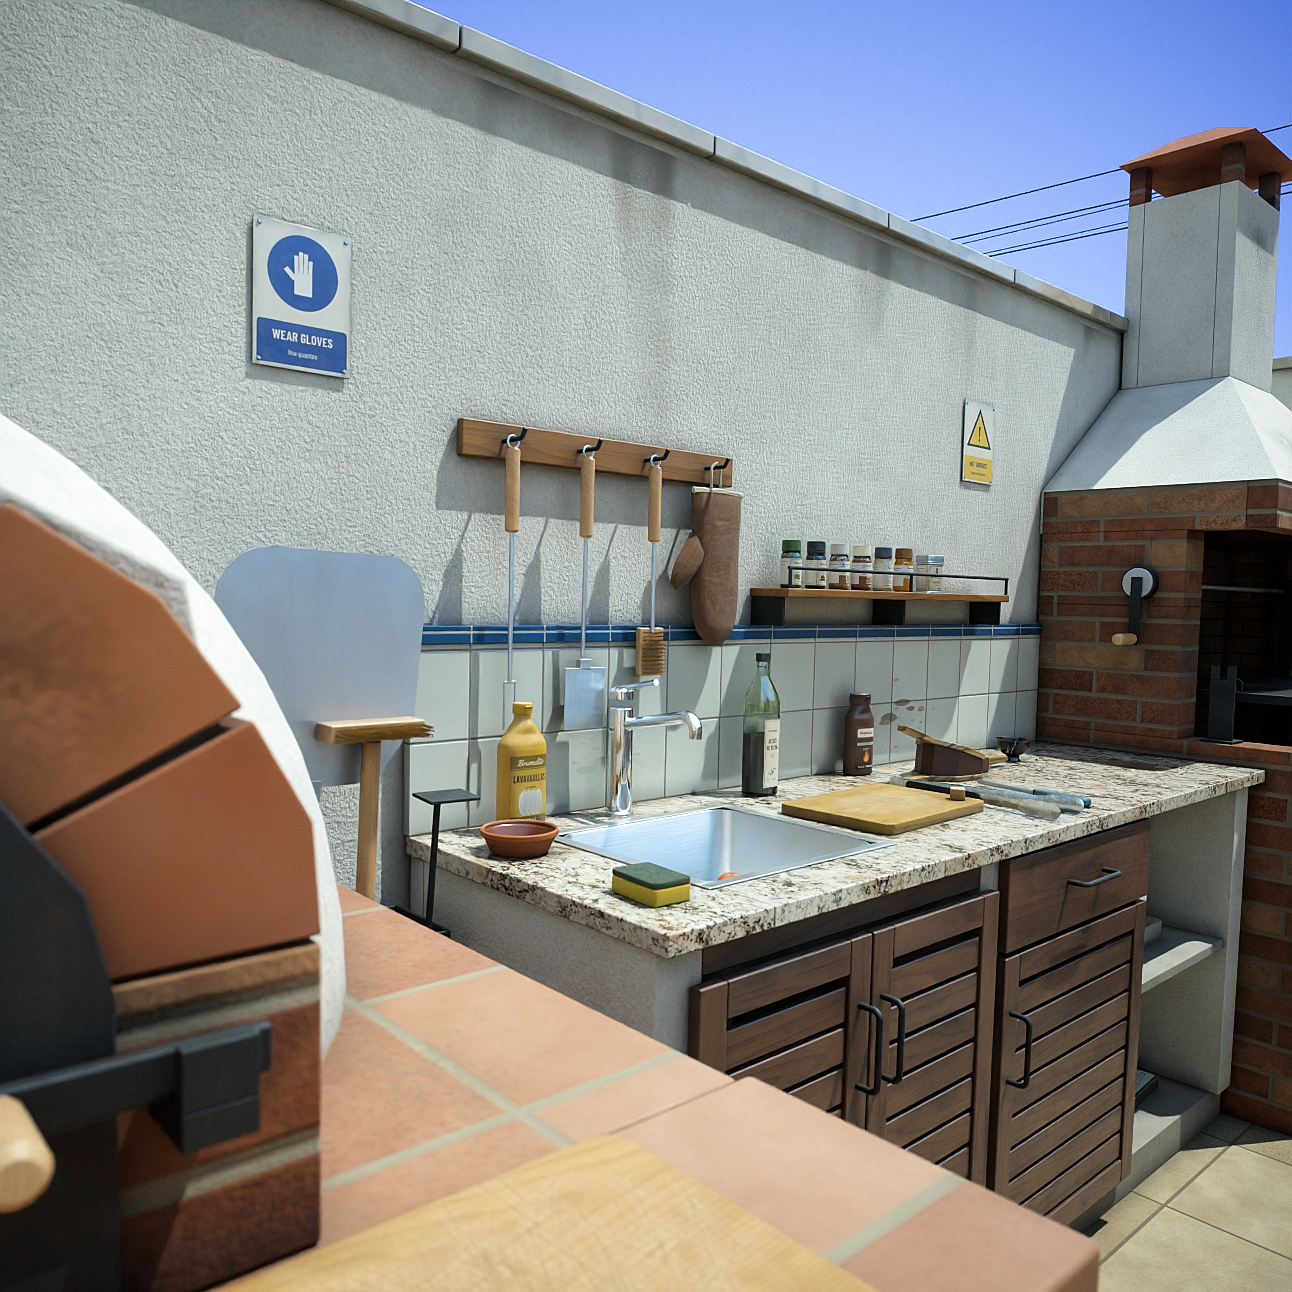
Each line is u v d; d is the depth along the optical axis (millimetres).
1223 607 3703
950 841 1733
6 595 374
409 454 1662
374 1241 448
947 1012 1669
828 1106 1473
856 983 1491
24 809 382
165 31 1384
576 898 1362
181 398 1427
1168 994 2658
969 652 2759
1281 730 3582
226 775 430
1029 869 1811
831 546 2311
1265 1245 2108
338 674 1406
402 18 1582
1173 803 2195
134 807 407
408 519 1668
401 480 1655
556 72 1776
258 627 1311
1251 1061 2614
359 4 1536
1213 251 3074
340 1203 504
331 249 1551
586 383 1889
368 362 1606
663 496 2030
